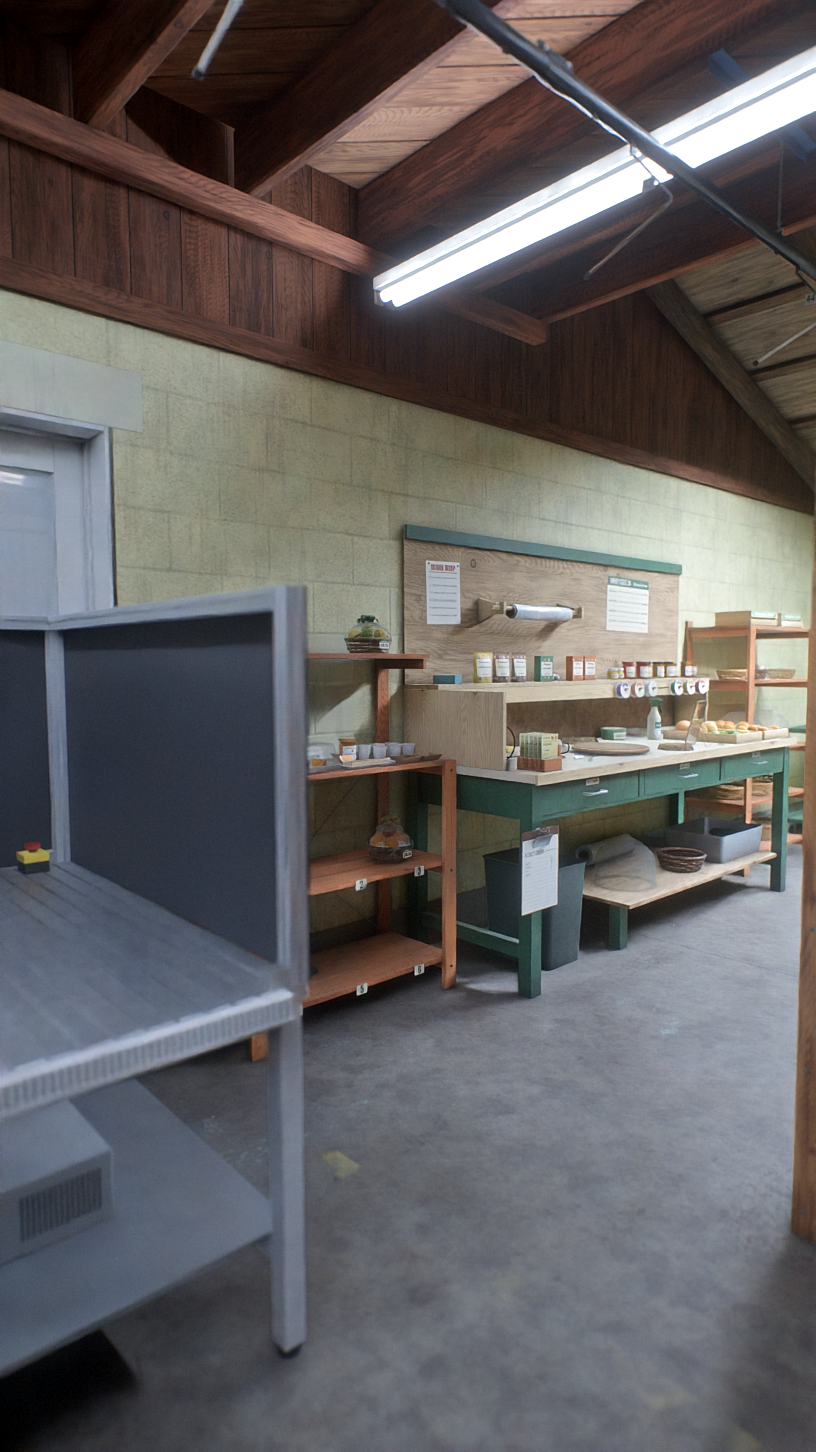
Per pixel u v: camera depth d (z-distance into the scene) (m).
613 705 4.781
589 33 2.554
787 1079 2.625
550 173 3.284
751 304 4.873
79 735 2.381
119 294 2.734
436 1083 2.608
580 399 4.546
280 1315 1.574
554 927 3.540
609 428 4.739
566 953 3.617
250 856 1.682
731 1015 3.101
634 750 3.786
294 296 3.283
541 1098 2.516
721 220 3.403
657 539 5.025
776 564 6.118
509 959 3.690
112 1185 1.624
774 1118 2.401
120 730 2.154
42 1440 1.413
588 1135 2.318
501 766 3.291
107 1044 1.297
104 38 2.441
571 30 2.541
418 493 3.699
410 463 3.658
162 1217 1.625
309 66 2.668
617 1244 1.884
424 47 2.297
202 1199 1.679
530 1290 1.747
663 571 5.023
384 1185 2.100
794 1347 1.600
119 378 2.768
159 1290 1.440
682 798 5.216
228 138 3.058
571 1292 1.741
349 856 3.409
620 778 3.608
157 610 1.880
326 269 3.379
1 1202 1.491
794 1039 2.903
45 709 2.458
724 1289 1.748
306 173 3.291
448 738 3.499
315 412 3.306
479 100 2.854
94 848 2.336
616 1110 2.447
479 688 3.709
